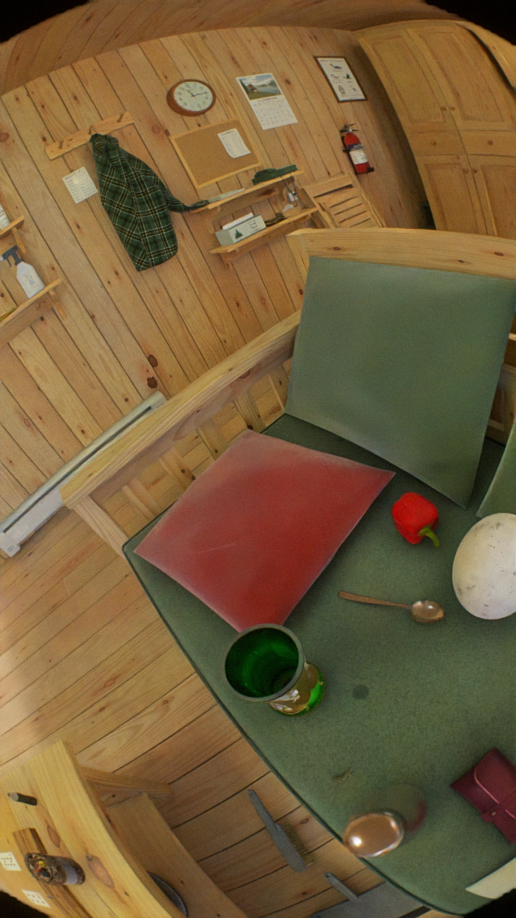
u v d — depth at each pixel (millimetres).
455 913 138
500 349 565
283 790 770
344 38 1483
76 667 1274
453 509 683
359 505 703
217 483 808
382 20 1105
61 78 988
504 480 568
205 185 1727
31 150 1172
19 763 997
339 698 532
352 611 631
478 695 442
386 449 751
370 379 721
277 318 2337
